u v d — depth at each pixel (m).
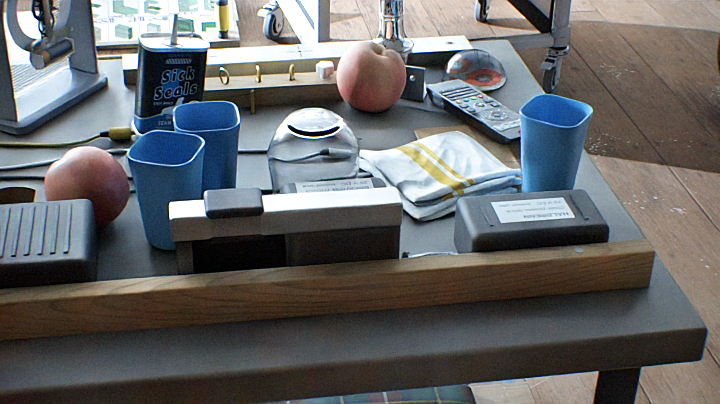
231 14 2.975
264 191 1.190
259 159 1.252
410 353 0.970
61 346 0.968
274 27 2.920
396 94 1.328
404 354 0.969
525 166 1.152
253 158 1.254
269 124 1.323
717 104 2.679
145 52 1.224
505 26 3.058
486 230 1.034
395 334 0.992
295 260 1.008
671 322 1.013
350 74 1.314
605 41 2.985
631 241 1.051
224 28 2.635
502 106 1.328
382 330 0.996
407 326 1.002
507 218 1.052
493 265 1.016
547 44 2.657
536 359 0.990
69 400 0.931
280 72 1.438
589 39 2.994
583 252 1.034
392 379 0.975
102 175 1.089
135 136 1.293
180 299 0.980
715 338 1.914
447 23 3.068
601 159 2.439
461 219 1.068
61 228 1.015
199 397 0.951
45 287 0.972
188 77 1.250
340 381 0.967
